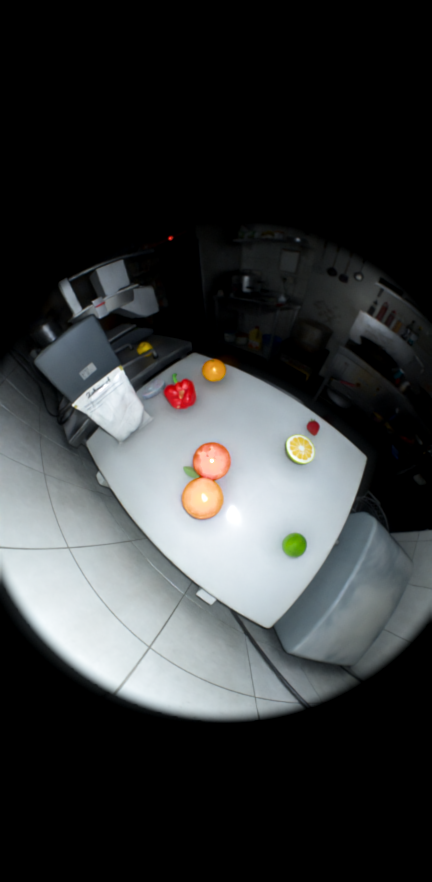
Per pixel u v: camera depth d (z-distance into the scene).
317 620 0.216
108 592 0.142
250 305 1.012
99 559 0.186
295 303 1.046
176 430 0.380
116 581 0.176
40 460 0.187
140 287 0.221
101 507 0.329
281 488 0.329
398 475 1.209
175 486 0.331
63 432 0.382
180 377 0.456
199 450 0.281
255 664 0.144
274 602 0.243
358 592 0.221
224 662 0.130
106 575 0.169
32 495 0.123
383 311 0.446
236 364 1.727
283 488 0.329
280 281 0.873
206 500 0.248
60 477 0.236
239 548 0.287
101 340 0.264
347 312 0.769
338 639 0.173
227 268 0.828
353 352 0.798
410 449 0.820
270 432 0.377
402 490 1.141
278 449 0.361
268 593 0.251
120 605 0.138
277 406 0.408
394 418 0.811
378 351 0.549
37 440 0.202
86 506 0.269
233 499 0.322
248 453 0.357
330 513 0.307
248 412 0.399
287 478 0.337
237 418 0.391
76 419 0.379
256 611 0.236
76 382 0.286
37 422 0.228
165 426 0.385
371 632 0.155
